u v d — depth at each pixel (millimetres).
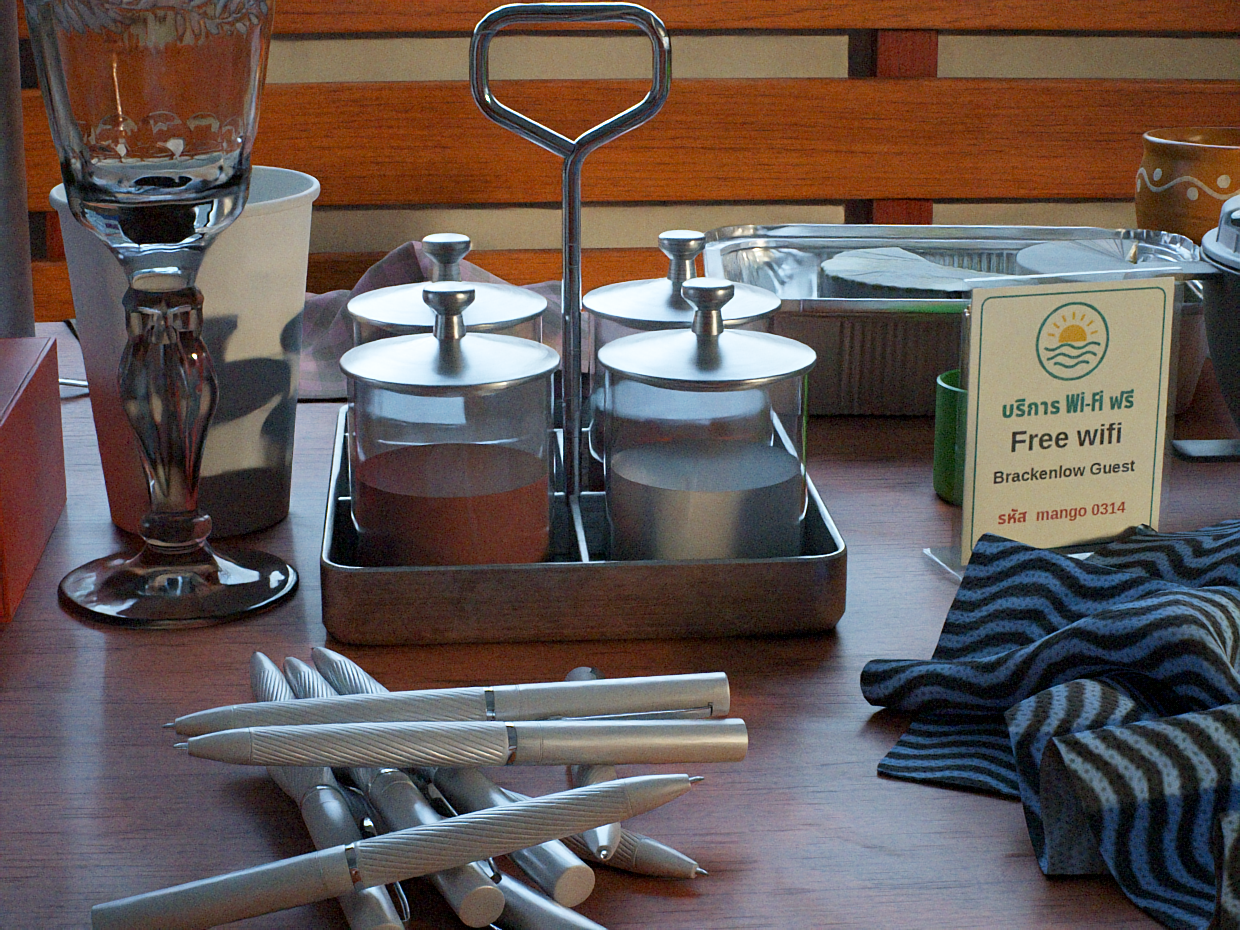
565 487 780
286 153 1656
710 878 569
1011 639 685
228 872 571
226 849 583
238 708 583
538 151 1670
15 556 743
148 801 609
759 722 661
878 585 768
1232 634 612
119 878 567
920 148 1691
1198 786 572
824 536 750
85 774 624
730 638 723
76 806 605
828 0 1655
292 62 1687
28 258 867
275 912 551
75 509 843
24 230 861
